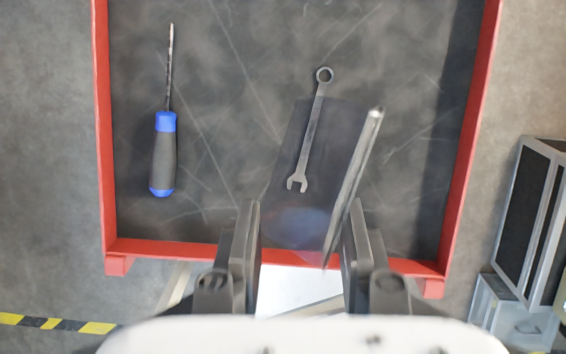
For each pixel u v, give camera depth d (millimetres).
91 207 1491
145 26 529
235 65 542
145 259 1549
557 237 1188
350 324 109
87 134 1414
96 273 1568
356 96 551
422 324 109
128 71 546
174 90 552
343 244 174
